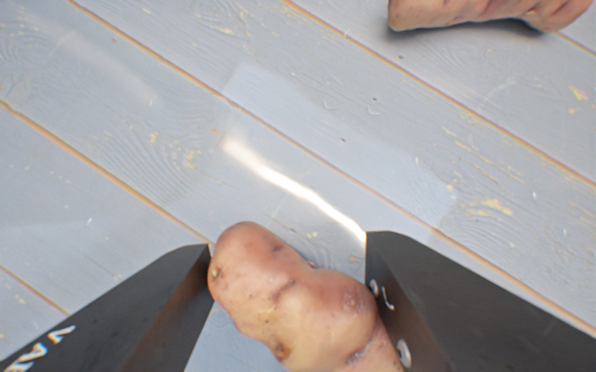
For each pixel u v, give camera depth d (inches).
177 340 2.58
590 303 6.07
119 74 6.57
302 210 6.23
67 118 6.42
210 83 6.57
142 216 6.16
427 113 6.55
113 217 6.15
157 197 6.22
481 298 2.19
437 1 5.35
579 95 6.66
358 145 6.43
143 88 6.53
